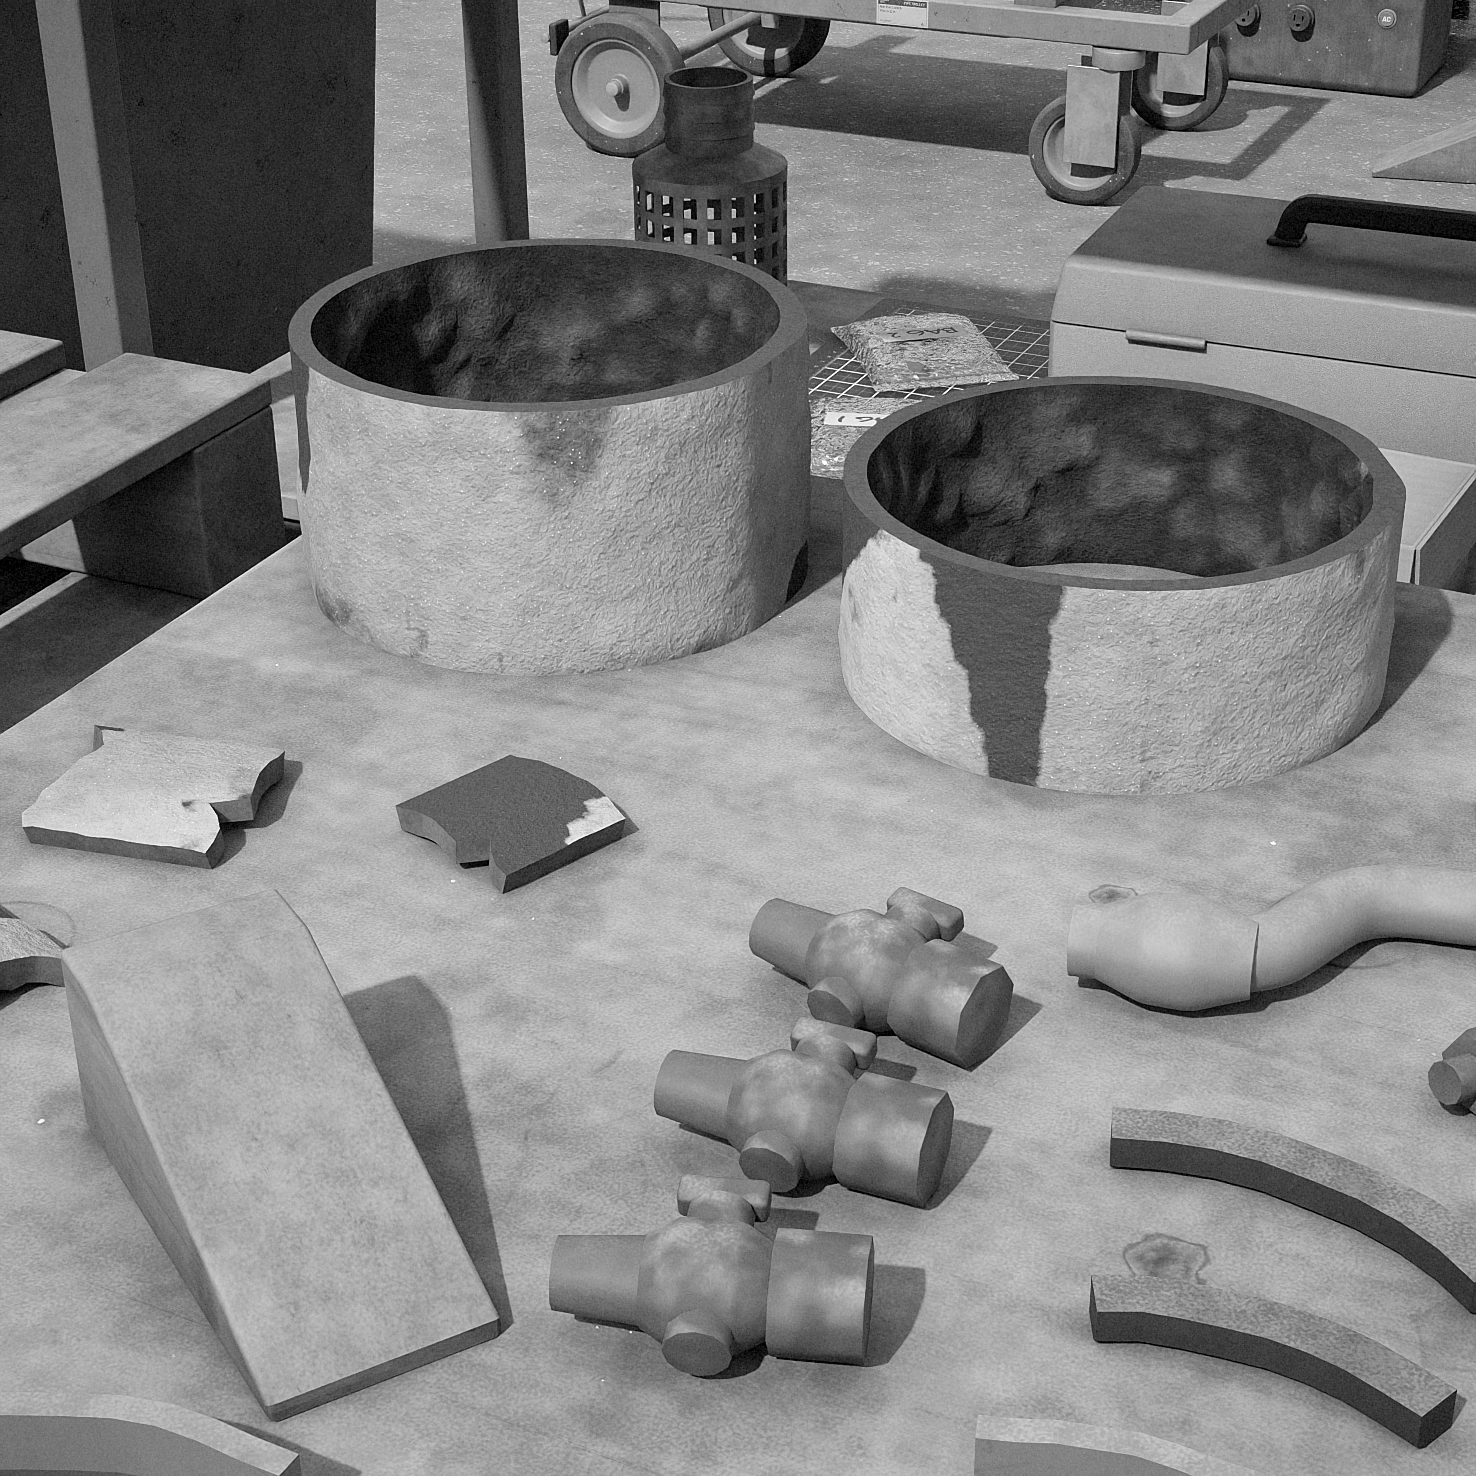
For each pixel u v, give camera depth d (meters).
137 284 2.025
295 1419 0.914
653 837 1.259
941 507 1.470
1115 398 1.477
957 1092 1.077
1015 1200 1.015
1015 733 1.289
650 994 1.142
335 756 1.333
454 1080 1.088
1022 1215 1.007
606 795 1.295
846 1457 0.895
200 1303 0.958
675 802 1.288
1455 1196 1.014
